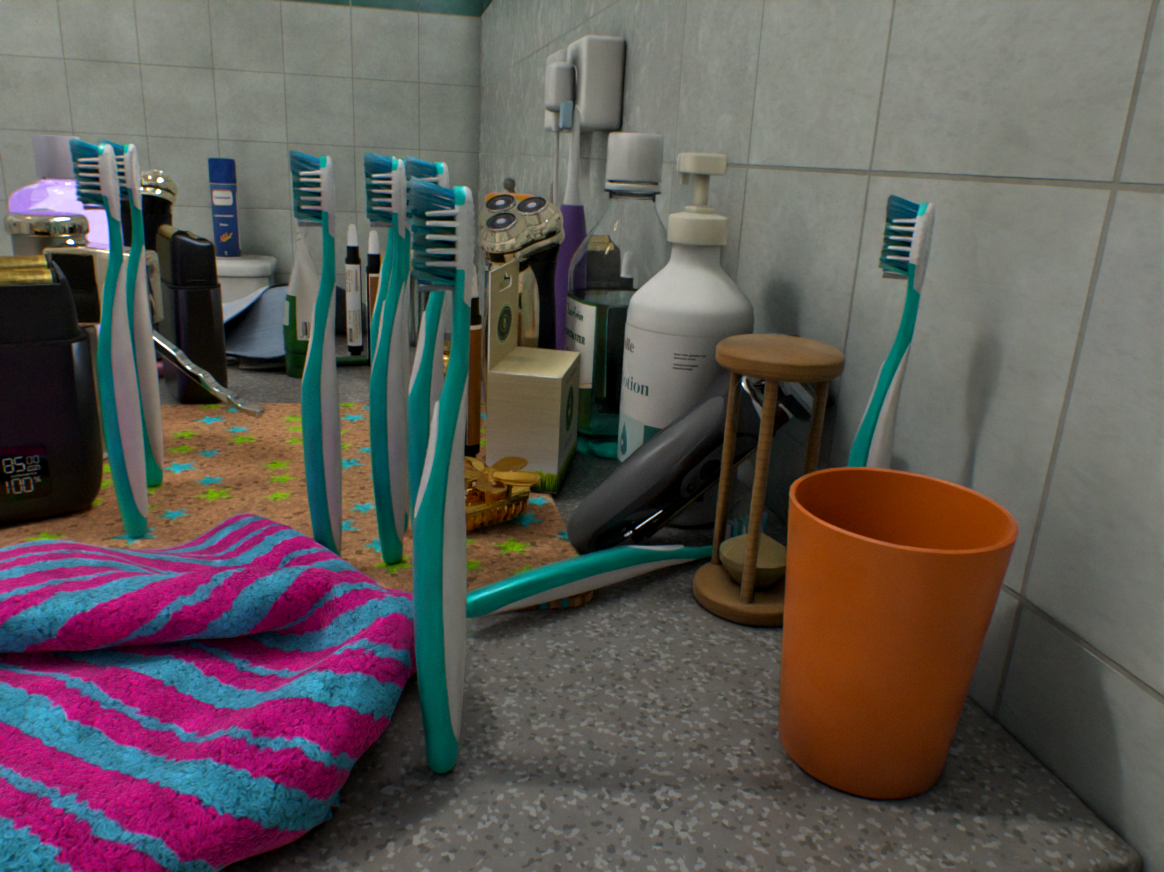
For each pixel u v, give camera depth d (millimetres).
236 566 377
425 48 1979
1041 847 268
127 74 1863
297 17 1902
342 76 1958
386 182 363
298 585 296
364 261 2093
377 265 758
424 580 261
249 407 534
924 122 372
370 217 369
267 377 759
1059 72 297
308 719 253
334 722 254
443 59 1995
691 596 414
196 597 290
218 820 230
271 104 1944
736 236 573
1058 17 297
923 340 376
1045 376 307
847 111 434
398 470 403
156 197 824
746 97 553
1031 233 312
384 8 1935
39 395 427
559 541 455
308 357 371
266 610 293
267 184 1992
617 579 407
